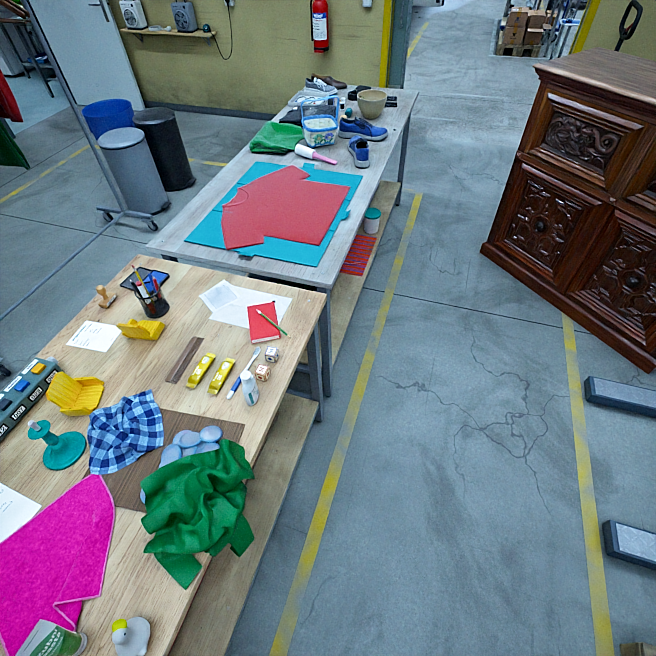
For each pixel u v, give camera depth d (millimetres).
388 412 2004
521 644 1385
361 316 2452
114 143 2834
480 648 1381
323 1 3445
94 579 815
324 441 1909
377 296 2566
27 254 2971
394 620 1440
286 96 4272
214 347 1224
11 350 2347
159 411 1070
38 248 3018
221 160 3906
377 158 2027
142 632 727
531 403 2015
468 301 2512
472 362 2196
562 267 2306
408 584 1512
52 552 853
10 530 886
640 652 1271
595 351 2223
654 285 1924
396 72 3975
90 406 1087
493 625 1423
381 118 2367
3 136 2038
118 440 998
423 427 1944
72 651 713
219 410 1076
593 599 1465
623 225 1938
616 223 1956
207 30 3960
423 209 3226
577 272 2252
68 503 919
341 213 1688
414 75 5436
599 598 1466
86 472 966
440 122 4366
